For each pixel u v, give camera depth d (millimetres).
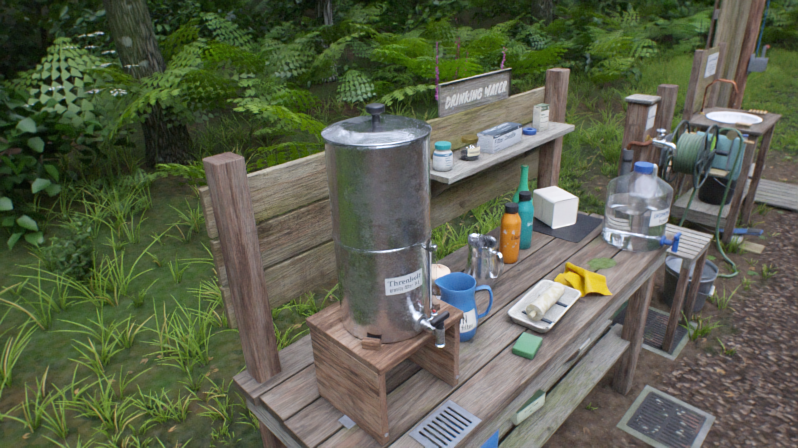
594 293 1676
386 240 1004
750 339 2624
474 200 1964
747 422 2137
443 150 1578
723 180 3485
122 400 2410
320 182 1397
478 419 1206
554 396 1933
